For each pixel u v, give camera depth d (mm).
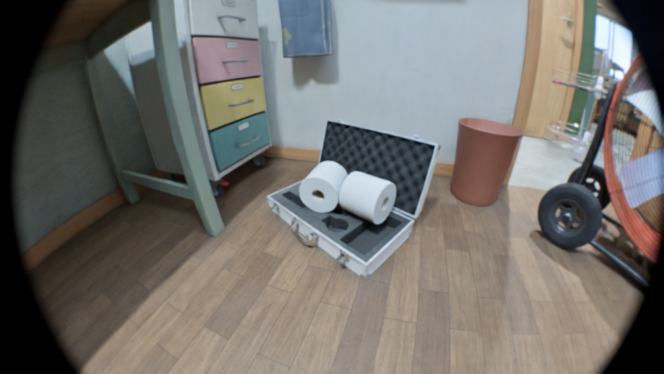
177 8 491
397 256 575
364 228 638
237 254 585
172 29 393
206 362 321
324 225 613
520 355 301
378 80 882
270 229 683
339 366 335
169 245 599
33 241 406
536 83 1406
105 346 287
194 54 572
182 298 443
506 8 598
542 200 569
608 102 390
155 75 629
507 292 437
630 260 365
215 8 579
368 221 642
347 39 838
